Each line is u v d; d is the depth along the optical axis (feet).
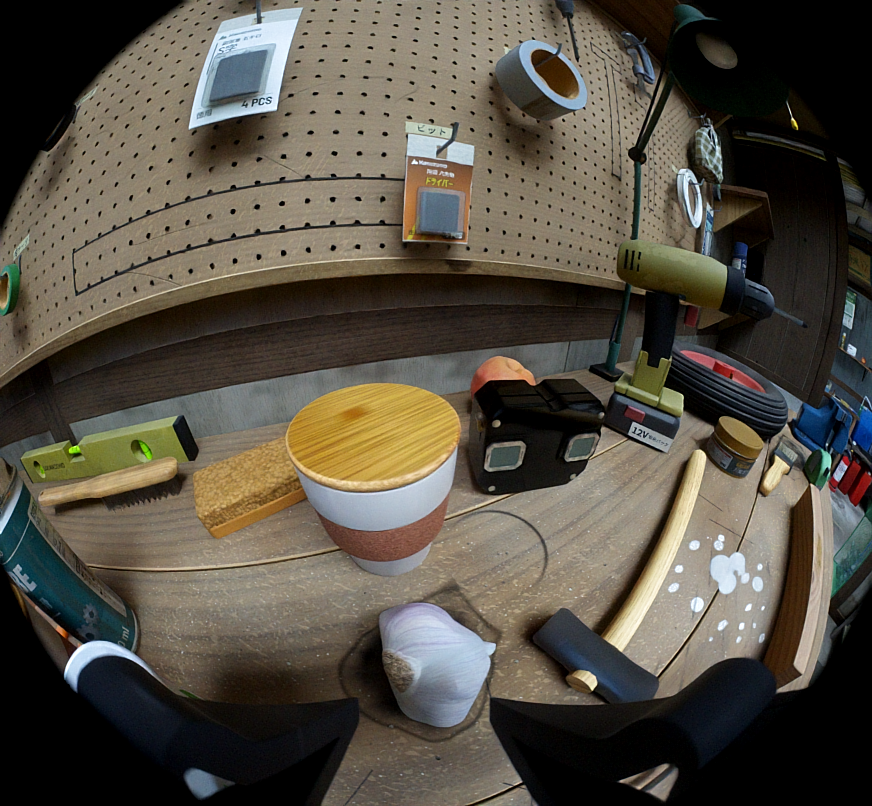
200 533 0.538
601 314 1.602
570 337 1.564
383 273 0.871
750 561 0.401
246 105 0.359
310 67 0.408
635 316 1.788
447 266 0.948
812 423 0.783
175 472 0.610
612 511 0.702
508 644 0.404
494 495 0.776
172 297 0.584
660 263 0.746
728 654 0.206
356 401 0.514
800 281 1.512
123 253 0.425
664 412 0.904
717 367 1.332
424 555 0.564
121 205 0.338
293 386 1.036
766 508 0.546
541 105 0.619
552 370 1.625
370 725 0.243
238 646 0.318
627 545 0.588
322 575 0.525
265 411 1.024
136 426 0.651
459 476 0.852
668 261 0.722
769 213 1.221
